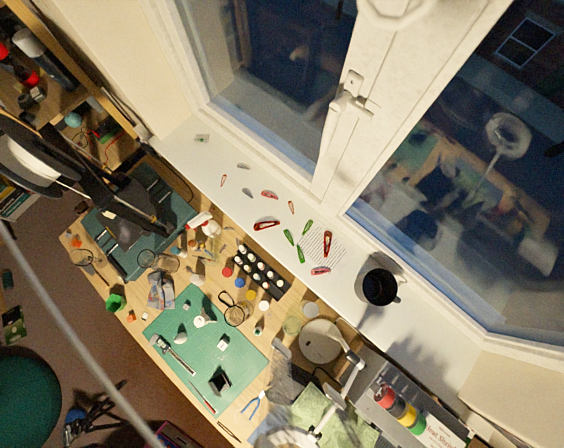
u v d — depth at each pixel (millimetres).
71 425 1070
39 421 1201
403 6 196
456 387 601
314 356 842
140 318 899
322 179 593
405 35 203
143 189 945
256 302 922
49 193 467
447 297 609
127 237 884
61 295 1633
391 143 340
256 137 710
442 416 545
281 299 925
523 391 458
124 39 519
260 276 934
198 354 860
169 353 859
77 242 975
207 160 813
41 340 1535
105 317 1593
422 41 197
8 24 726
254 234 736
